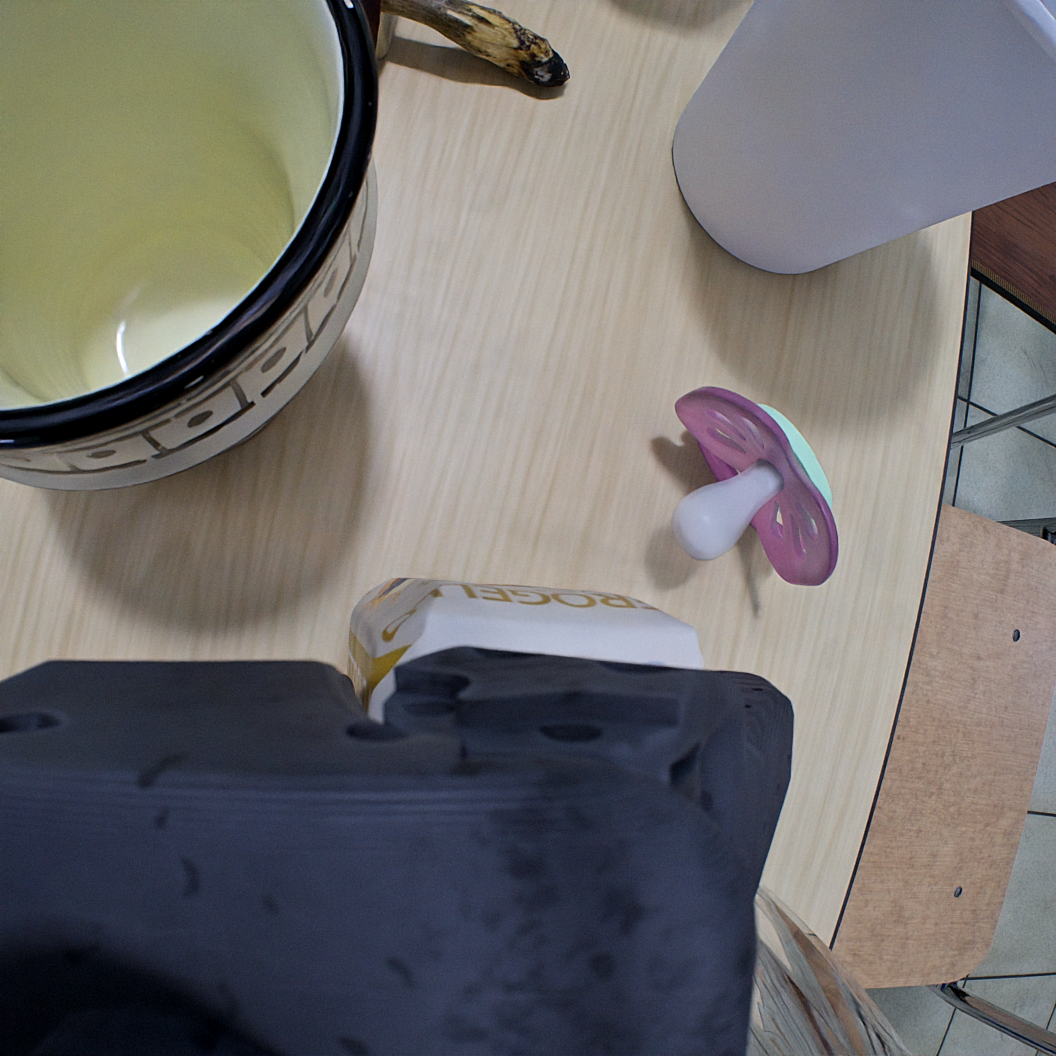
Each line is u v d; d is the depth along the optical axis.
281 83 0.108
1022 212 0.614
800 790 0.225
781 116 0.158
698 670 0.058
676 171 0.215
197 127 0.132
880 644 0.232
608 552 0.211
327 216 0.083
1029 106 0.108
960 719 0.589
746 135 0.174
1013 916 1.164
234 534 0.190
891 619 0.233
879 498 0.232
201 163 0.144
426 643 0.099
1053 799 1.181
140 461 0.102
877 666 0.231
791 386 0.225
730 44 0.174
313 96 0.102
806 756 0.226
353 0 0.083
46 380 0.139
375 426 0.198
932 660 0.581
